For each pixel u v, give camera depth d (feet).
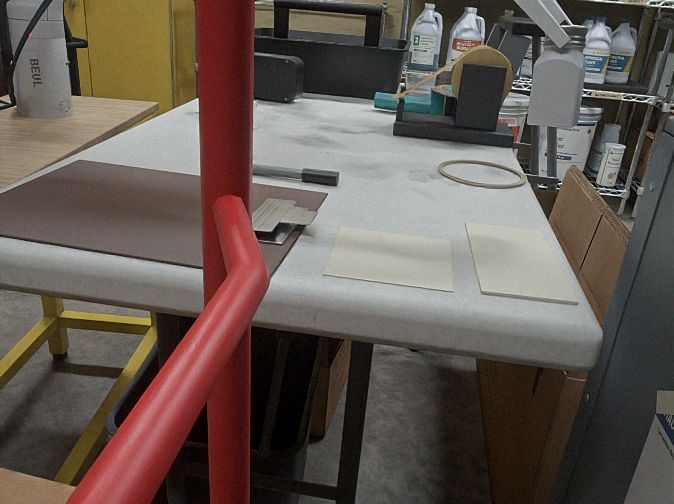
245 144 0.915
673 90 8.814
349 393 2.154
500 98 3.164
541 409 3.121
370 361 2.100
